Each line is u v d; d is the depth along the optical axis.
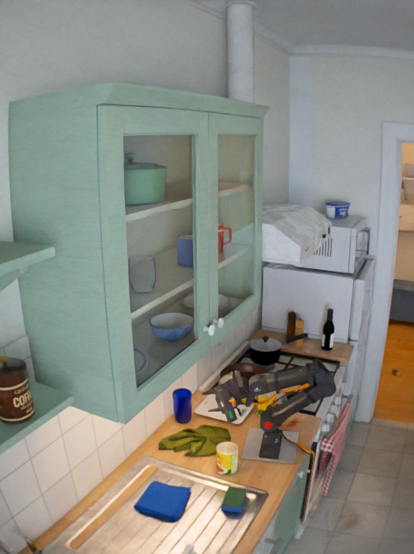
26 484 1.180
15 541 1.110
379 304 3.085
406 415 3.405
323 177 3.028
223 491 1.515
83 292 1.029
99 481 1.526
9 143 1.014
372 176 2.881
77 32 1.136
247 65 1.906
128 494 1.482
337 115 2.861
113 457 1.597
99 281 0.999
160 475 1.596
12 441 0.877
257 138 1.652
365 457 2.951
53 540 1.211
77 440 1.399
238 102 1.401
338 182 2.993
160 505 1.412
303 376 1.623
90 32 1.185
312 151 3.008
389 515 2.355
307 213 2.187
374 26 2.000
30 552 1.132
